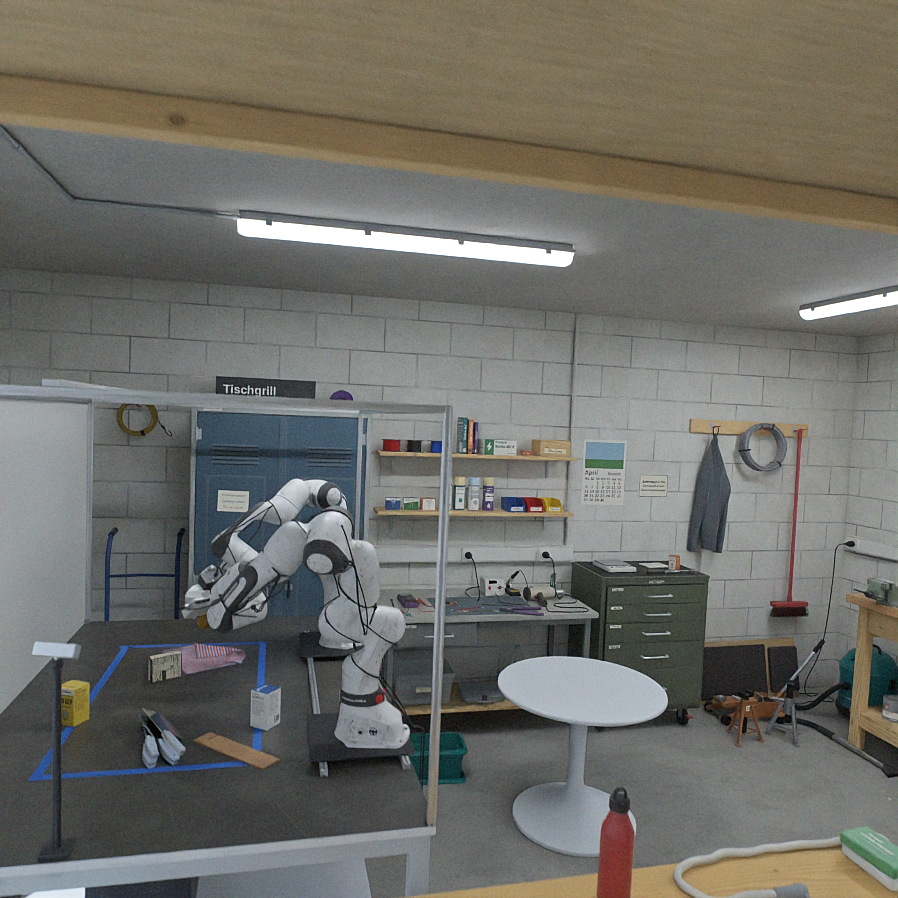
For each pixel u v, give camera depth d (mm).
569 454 4092
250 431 3404
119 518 3708
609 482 4349
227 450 3383
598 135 612
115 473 3690
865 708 3863
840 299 3367
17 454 2170
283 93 555
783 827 3075
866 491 4615
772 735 4022
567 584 4330
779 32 439
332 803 1685
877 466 4533
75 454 2797
